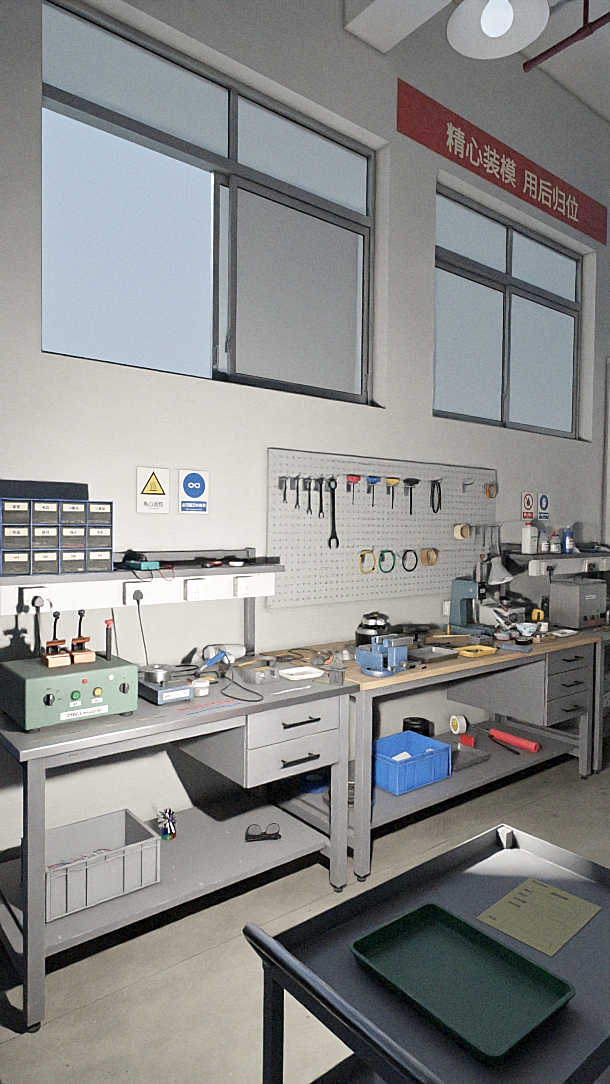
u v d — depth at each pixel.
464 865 1.413
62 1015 1.981
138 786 2.861
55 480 2.601
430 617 4.033
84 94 2.772
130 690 2.164
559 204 4.782
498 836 1.500
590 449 5.166
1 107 2.439
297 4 3.269
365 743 2.707
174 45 2.963
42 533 2.330
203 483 3.008
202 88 3.117
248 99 3.275
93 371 2.683
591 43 4.346
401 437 3.826
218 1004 2.031
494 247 4.560
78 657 2.173
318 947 1.135
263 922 2.449
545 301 4.925
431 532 4.015
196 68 3.061
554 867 1.409
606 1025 0.966
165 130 3.005
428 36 3.868
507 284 4.645
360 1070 1.239
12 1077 1.757
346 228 3.681
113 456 2.747
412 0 3.267
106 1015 1.981
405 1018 0.975
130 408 2.787
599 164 5.123
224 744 2.464
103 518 2.557
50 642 2.146
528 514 4.645
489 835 1.487
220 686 2.571
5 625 2.501
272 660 2.787
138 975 2.156
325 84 3.395
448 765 3.476
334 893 2.646
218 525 3.074
